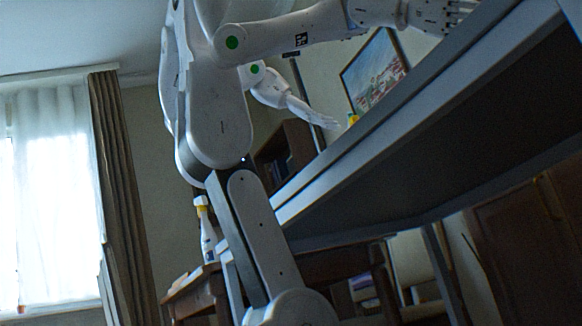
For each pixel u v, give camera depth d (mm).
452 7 959
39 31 3943
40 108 4534
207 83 1235
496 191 1493
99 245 4001
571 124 1113
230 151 1156
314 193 1110
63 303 3935
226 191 1159
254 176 1164
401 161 1101
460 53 659
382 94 2899
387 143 842
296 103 1605
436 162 1171
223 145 1163
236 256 1165
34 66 4372
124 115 4323
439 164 1194
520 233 1552
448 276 1755
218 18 1187
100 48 4273
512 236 1586
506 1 571
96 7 3783
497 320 2134
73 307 3850
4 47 4063
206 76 1244
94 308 3873
